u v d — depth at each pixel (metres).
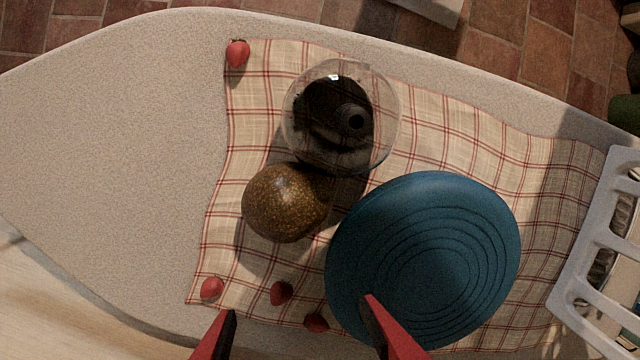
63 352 0.394
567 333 0.455
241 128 0.363
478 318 0.357
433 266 0.334
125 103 0.352
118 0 1.100
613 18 1.195
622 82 1.260
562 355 0.465
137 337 0.488
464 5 1.172
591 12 1.187
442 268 0.335
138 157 0.365
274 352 0.425
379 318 0.102
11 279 0.493
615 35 1.213
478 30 1.195
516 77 1.238
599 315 0.455
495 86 0.369
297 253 0.394
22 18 1.073
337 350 0.428
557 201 0.402
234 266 0.393
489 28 1.194
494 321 0.433
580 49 1.222
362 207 0.326
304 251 0.394
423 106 0.368
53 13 1.083
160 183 0.372
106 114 0.353
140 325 0.518
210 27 0.341
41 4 1.069
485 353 0.441
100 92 0.347
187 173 0.372
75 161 0.361
